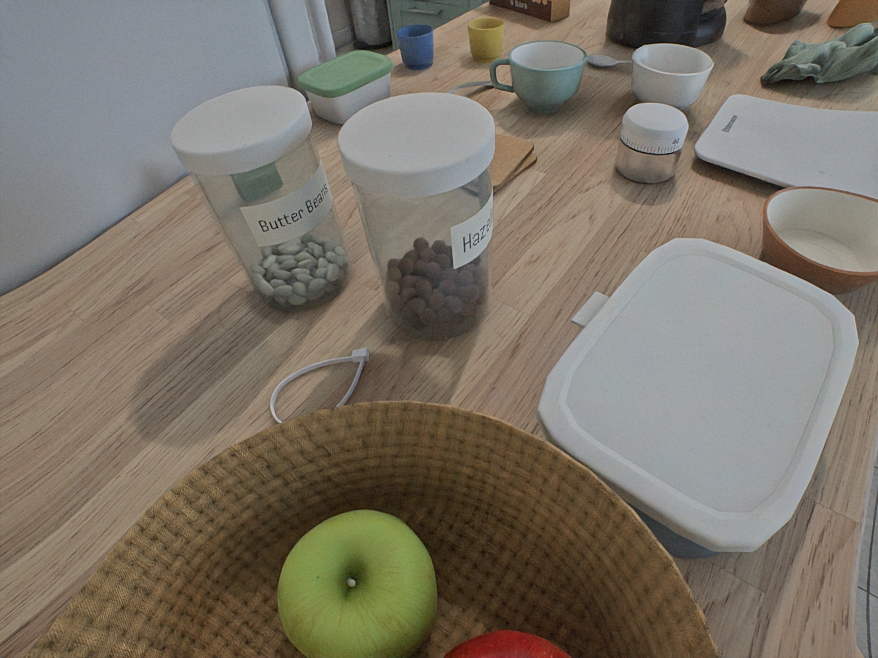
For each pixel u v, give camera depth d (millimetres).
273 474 253
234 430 342
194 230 489
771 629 243
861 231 385
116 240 492
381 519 227
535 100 552
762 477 229
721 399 257
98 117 463
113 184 502
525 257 428
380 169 259
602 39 714
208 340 395
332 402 350
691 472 234
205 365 380
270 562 269
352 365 369
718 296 301
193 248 471
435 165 258
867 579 1040
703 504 224
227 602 254
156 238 487
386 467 269
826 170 451
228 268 448
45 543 299
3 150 426
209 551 244
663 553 193
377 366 367
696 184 476
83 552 294
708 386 263
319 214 355
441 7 2258
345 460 263
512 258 429
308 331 393
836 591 252
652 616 199
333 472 266
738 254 320
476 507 272
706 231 432
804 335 278
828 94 571
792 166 458
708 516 219
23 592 284
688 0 618
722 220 440
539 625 246
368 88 583
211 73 535
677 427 249
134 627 215
